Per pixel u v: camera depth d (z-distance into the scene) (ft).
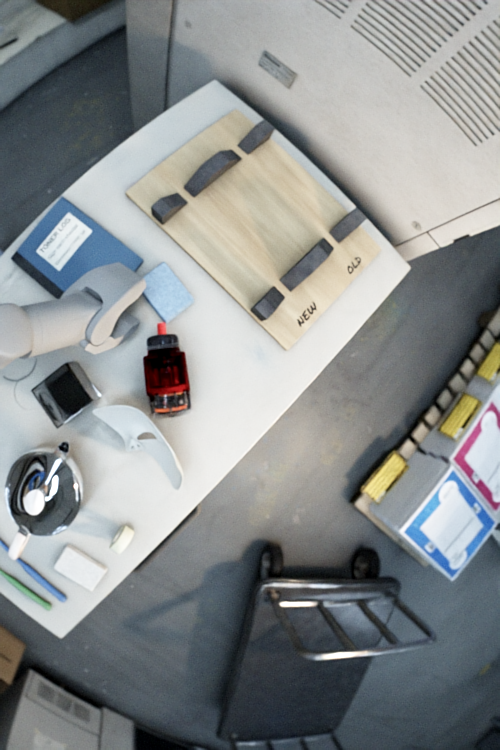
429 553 4.524
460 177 1.764
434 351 5.973
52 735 3.239
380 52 1.417
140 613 5.023
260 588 4.441
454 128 1.526
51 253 2.062
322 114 2.108
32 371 2.097
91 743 3.608
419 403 5.924
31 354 1.406
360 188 2.487
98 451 2.194
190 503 2.319
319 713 4.700
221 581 5.289
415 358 5.891
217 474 2.352
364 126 1.963
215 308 2.333
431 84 1.394
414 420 5.910
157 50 2.475
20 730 2.887
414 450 5.405
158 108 3.373
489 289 6.249
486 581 6.493
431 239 2.386
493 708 7.172
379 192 2.379
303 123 2.303
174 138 2.245
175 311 2.224
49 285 2.067
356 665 4.794
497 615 6.684
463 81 1.251
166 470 2.194
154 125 2.212
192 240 2.254
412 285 5.865
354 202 2.669
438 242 2.354
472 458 4.790
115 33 4.688
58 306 1.506
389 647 3.411
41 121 4.540
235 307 2.358
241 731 4.415
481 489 4.856
